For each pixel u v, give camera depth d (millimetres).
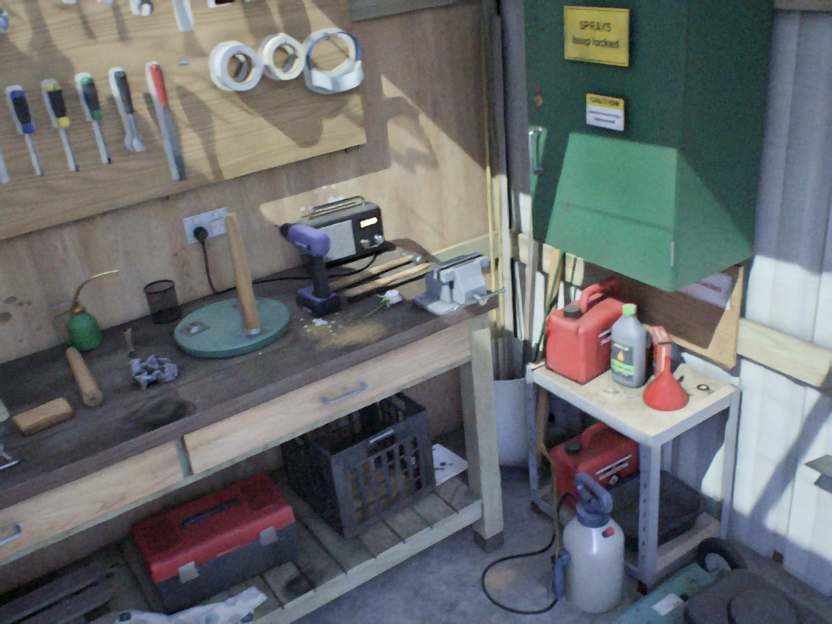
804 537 2298
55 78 1979
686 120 1795
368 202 2523
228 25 2167
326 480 2337
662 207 1898
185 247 2337
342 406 2066
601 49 1873
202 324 2157
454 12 2580
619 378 2345
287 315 2163
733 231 2023
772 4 1830
